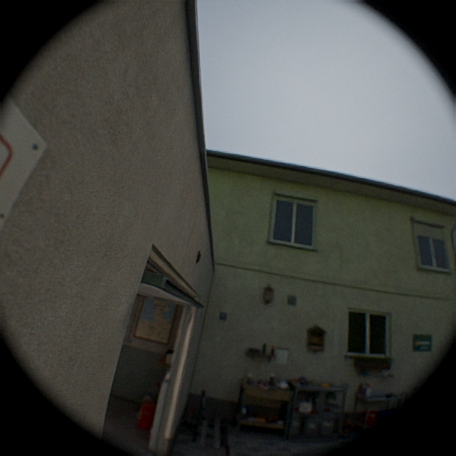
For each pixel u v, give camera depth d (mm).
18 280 280
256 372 4125
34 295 314
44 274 333
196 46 790
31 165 272
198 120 1134
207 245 2720
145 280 821
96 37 330
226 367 4144
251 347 4242
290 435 3245
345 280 4939
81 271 434
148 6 450
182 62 761
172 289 1015
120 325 656
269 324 4506
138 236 692
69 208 372
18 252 276
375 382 4056
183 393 2938
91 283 475
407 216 5709
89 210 431
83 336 464
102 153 437
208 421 3672
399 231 5510
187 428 3252
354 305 4714
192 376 4048
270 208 5611
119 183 527
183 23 678
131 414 3276
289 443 3148
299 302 4709
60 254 366
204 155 1381
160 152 744
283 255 5123
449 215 5807
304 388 3578
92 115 381
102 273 516
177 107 817
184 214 1247
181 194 1108
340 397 3640
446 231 5581
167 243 1020
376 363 4023
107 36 357
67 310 401
